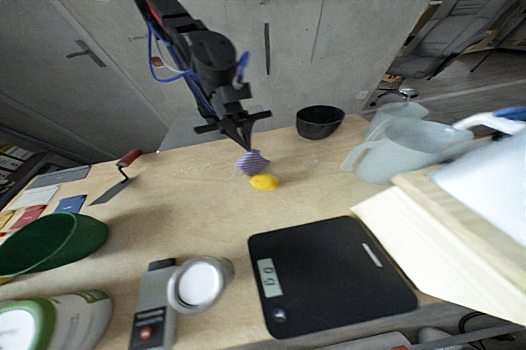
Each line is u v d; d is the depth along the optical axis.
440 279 0.174
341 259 0.237
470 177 0.128
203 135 0.630
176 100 1.201
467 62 2.378
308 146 0.448
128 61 0.926
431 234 0.167
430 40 1.420
